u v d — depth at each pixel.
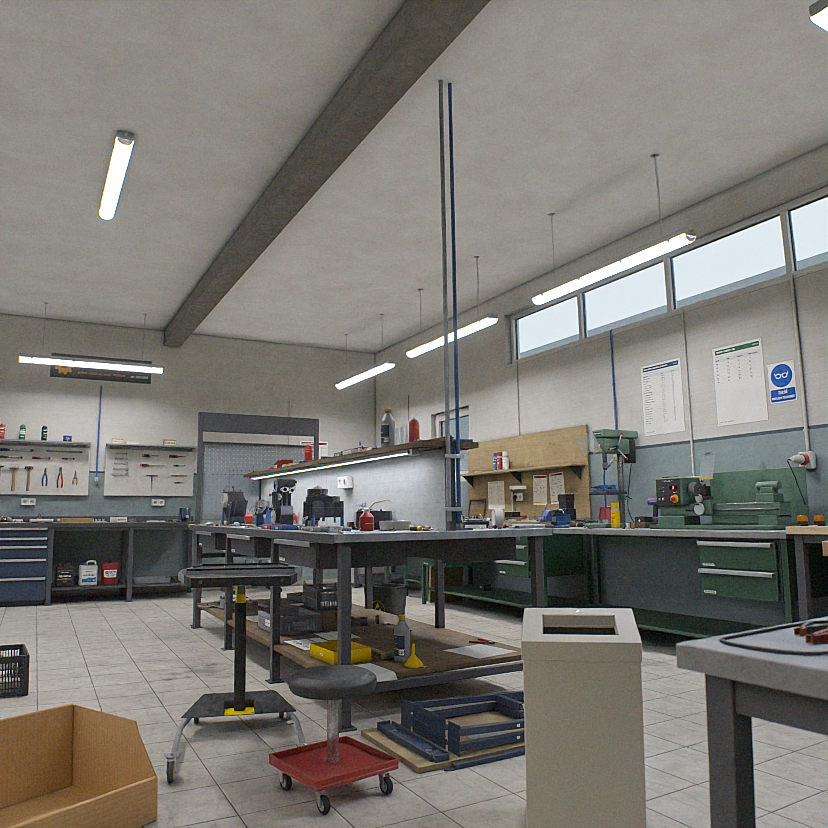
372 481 4.359
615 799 1.982
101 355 8.687
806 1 3.189
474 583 7.876
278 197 4.856
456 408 3.605
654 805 2.260
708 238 5.426
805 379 4.571
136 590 8.511
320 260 6.650
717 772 1.051
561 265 6.849
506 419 7.536
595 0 3.222
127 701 3.612
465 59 3.671
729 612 4.968
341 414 10.179
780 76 3.786
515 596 6.622
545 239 6.184
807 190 4.651
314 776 2.320
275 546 4.167
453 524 3.527
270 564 3.447
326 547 3.495
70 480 8.290
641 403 5.853
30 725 2.334
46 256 6.393
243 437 9.432
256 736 3.053
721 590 4.256
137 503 8.661
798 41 3.483
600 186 5.159
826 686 0.884
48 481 8.171
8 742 2.264
